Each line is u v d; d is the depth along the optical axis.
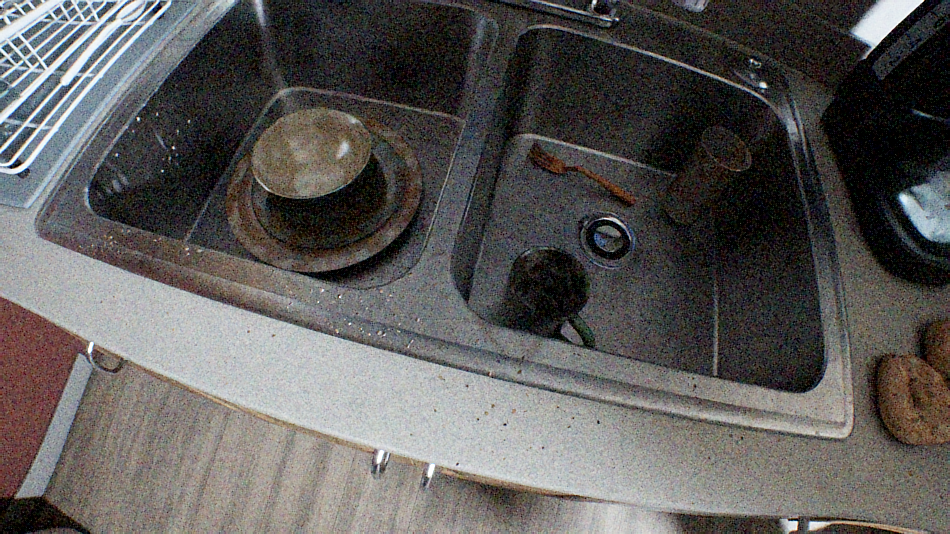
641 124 0.597
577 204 0.611
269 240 0.526
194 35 0.461
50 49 0.451
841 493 0.280
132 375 1.128
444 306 0.331
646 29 0.529
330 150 0.588
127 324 0.302
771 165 0.497
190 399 1.122
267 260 0.512
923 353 0.348
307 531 1.006
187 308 0.314
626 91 0.560
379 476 0.528
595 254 0.577
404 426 0.292
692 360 0.520
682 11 0.541
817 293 0.372
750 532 1.057
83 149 0.372
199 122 0.511
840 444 0.300
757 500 0.279
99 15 0.488
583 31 0.508
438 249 0.352
